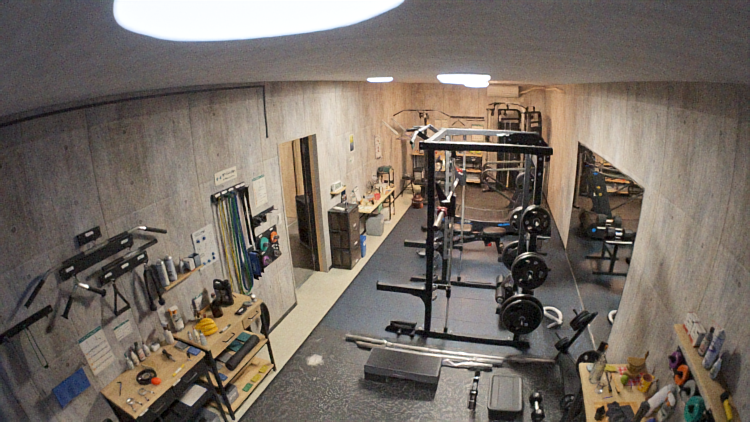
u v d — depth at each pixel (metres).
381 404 2.904
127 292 2.159
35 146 1.445
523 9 0.635
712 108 1.298
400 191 9.000
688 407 1.118
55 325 1.583
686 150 1.658
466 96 9.116
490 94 8.683
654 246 2.118
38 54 0.484
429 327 3.761
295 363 3.457
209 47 0.963
